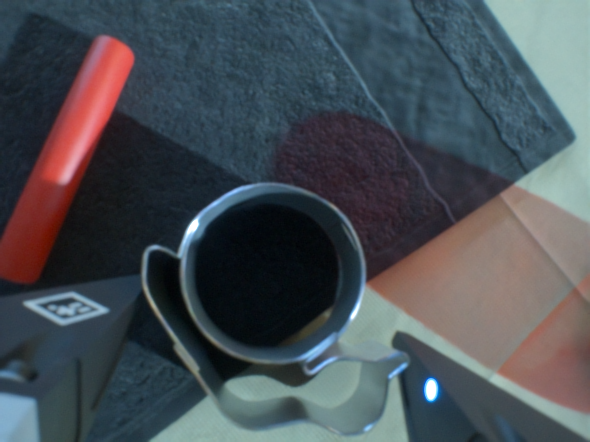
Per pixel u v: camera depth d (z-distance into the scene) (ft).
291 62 0.476
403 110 0.486
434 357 0.377
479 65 0.508
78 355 0.233
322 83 0.477
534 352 0.479
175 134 0.446
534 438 0.274
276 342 0.429
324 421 0.361
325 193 0.459
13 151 0.422
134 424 0.401
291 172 0.457
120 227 0.425
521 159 0.498
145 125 0.443
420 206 0.472
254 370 0.436
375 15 0.499
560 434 0.289
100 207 0.425
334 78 0.480
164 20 0.463
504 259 0.491
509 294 0.485
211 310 0.425
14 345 0.226
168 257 0.427
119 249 0.422
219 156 0.449
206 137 0.450
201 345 0.413
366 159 0.471
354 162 0.469
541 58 0.538
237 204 0.422
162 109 0.448
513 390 0.470
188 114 0.451
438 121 0.490
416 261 0.476
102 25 0.453
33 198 0.377
